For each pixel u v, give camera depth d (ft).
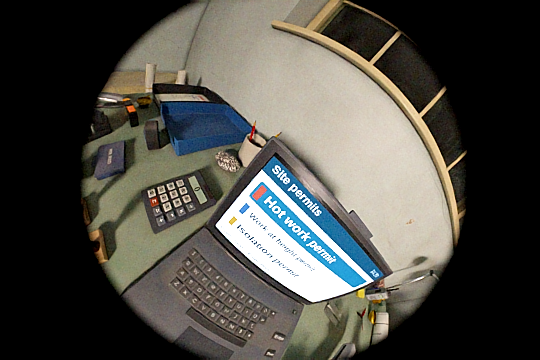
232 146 1.396
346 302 0.790
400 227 1.115
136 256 0.309
